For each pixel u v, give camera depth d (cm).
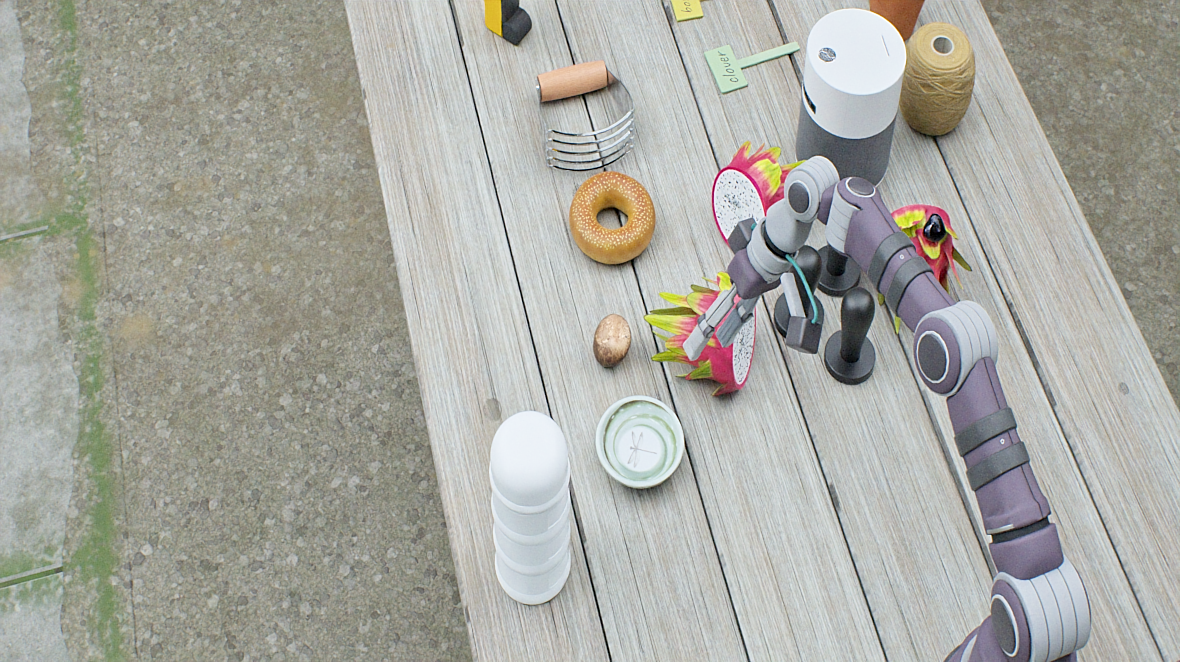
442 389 180.3
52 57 319.3
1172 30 322.1
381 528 263.8
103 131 309.2
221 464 270.3
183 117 311.0
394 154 198.4
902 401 179.2
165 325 285.3
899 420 177.9
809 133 191.1
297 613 255.9
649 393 179.9
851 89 183.5
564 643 164.1
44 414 275.7
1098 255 189.7
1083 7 325.5
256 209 299.0
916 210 180.5
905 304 141.5
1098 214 297.6
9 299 288.5
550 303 186.5
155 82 315.8
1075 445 176.1
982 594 166.7
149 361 281.3
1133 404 178.9
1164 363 280.2
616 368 181.7
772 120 201.0
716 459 175.4
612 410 176.0
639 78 204.8
